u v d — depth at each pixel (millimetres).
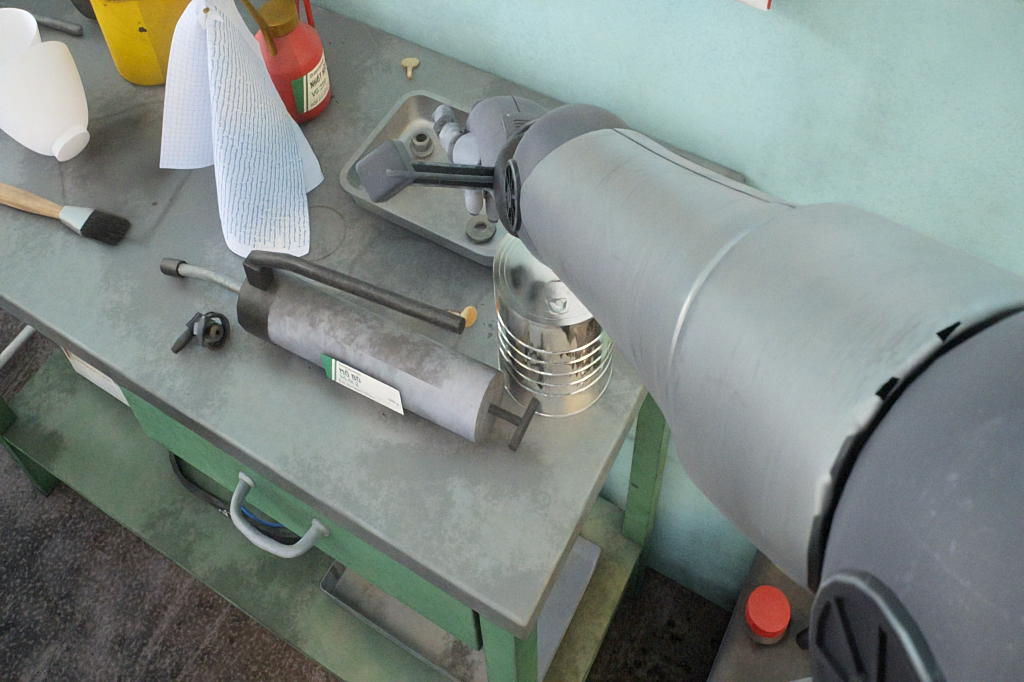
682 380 224
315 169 912
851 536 143
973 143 752
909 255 184
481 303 826
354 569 898
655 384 261
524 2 915
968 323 155
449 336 807
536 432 751
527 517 710
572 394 736
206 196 914
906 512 130
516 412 762
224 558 1403
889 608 126
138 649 1522
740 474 192
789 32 779
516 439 711
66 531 1647
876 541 135
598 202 336
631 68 898
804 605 1167
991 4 672
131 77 1008
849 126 807
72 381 1596
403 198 898
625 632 1511
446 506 717
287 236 873
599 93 941
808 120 826
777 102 832
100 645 1528
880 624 128
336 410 769
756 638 1144
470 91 985
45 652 1524
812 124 827
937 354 161
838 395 165
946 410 133
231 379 791
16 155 960
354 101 984
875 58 752
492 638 801
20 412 1564
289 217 878
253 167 839
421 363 723
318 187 914
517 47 960
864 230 202
